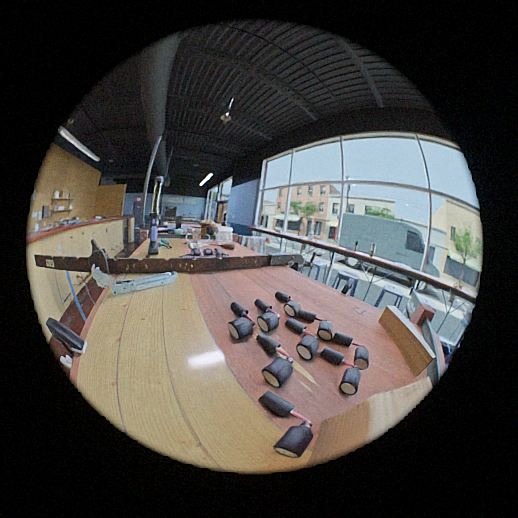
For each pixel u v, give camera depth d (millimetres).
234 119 2539
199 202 9938
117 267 243
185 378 86
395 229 3036
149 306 189
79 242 802
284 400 69
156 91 547
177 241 774
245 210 4745
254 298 310
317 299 326
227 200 6253
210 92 1383
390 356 87
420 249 2068
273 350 148
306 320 238
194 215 9979
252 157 4391
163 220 1835
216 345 154
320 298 332
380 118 783
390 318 158
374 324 191
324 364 125
